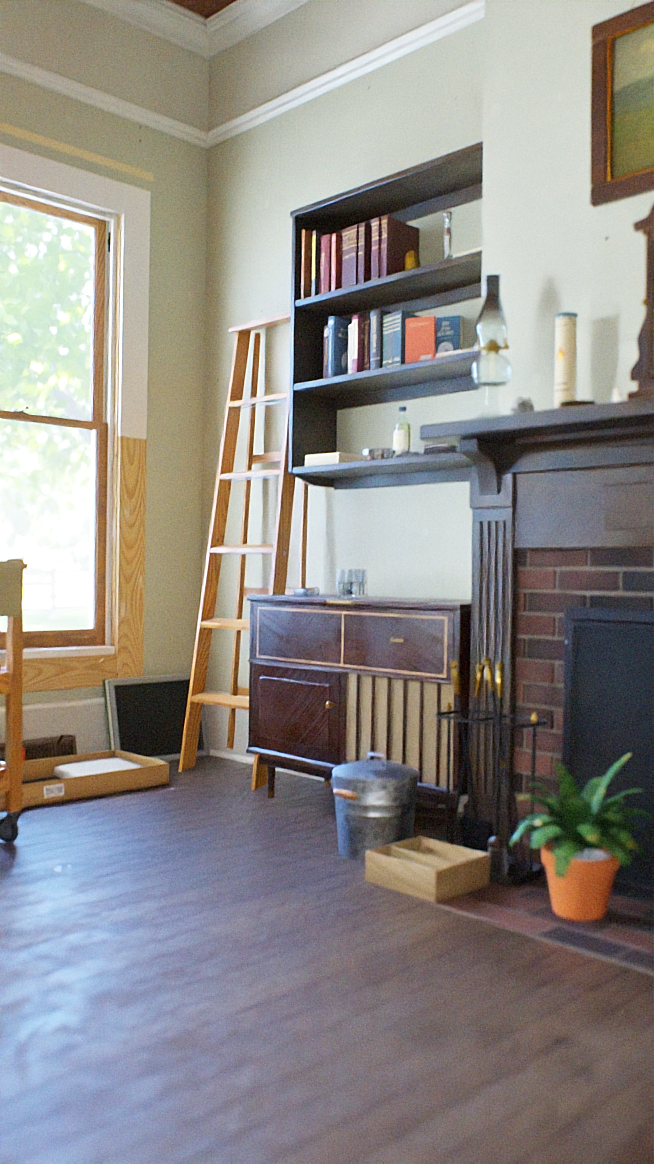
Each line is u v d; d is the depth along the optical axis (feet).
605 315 9.059
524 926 7.857
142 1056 5.671
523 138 9.699
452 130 11.991
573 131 9.295
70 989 6.569
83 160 13.947
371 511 12.941
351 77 13.175
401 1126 4.980
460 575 11.895
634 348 8.851
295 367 12.841
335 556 13.414
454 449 11.156
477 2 11.589
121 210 14.330
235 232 14.972
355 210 12.559
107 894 8.530
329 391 12.881
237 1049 5.777
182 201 15.160
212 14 14.927
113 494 14.483
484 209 10.039
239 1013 6.257
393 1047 5.829
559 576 9.358
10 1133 4.850
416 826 11.003
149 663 14.890
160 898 8.451
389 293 12.132
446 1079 5.459
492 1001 6.481
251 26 14.656
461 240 11.892
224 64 15.187
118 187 14.286
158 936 7.566
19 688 10.019
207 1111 5.095
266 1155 4.711
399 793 9.581
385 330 12.031
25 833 10.452
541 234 9.552
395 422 12.647
